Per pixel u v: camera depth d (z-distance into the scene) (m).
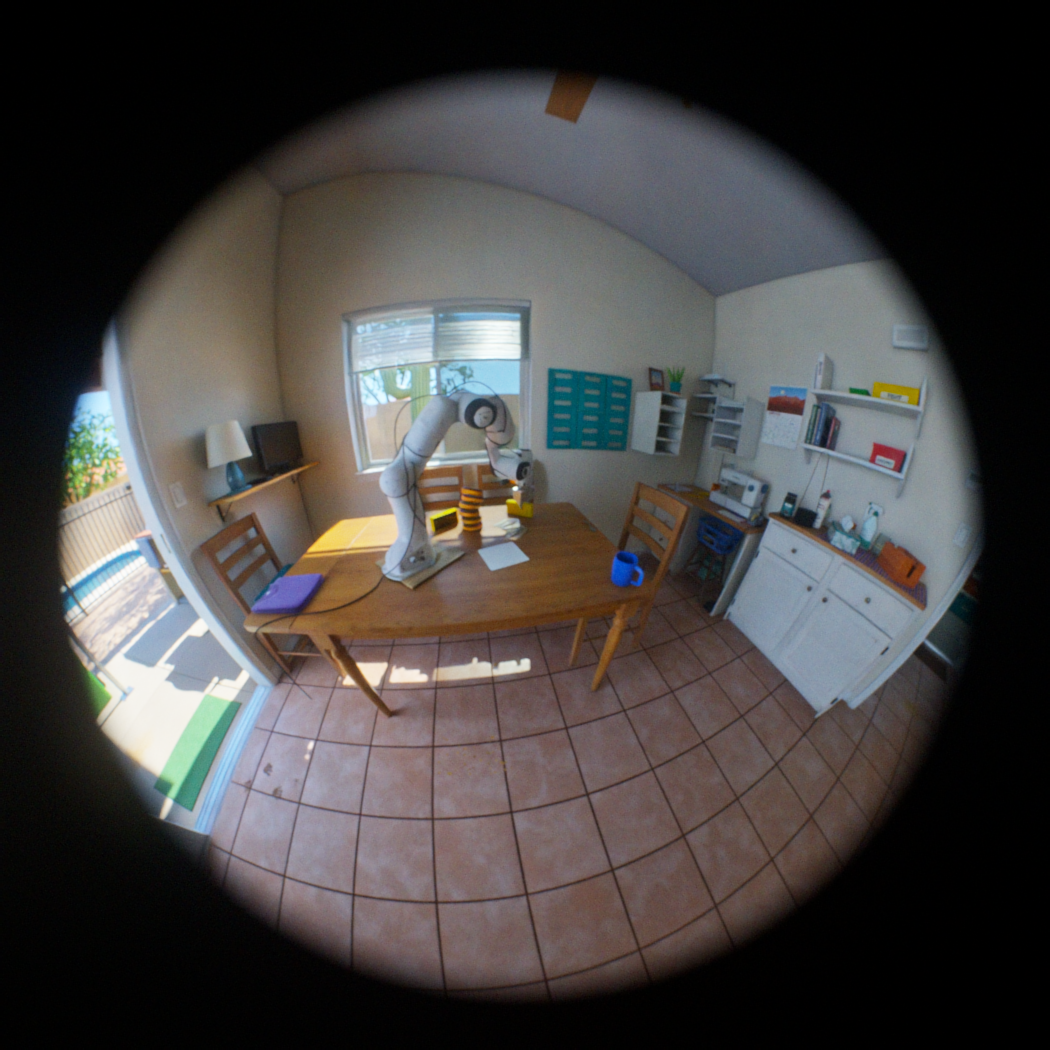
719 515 1.400
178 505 0.489
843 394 0.565
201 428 0.570
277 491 1.197
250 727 0.659
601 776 0.736
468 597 0.733
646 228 0.871
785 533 0.972
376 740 0.829
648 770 0.726
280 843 0.291
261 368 0.885
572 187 0.689
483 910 0.286
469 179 0.676
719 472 1.787
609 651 0.936
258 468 1.010
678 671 1.164
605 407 1.628
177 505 0.484
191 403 0.482
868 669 0.428
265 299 0.713
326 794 0.547
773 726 0.716
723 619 1.476
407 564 0.808
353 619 0.614
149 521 0.373
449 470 1.605
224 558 0.757
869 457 0.575
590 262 1.107
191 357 0.406
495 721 0.989
